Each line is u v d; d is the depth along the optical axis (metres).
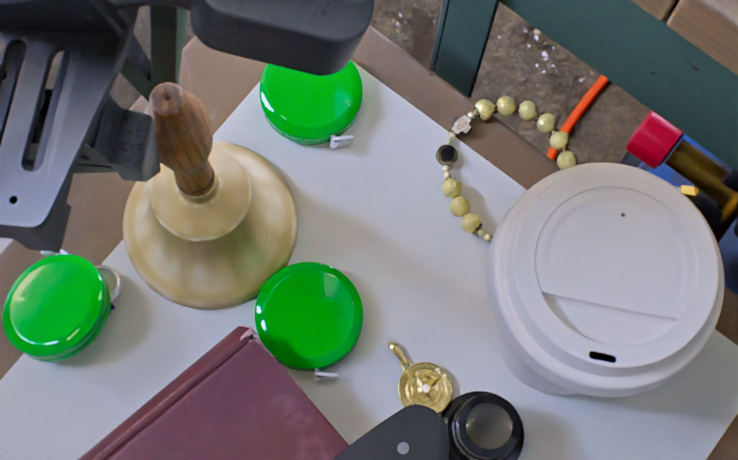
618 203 0.484
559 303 0.478
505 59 1.451
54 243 0.383
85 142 0.371
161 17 0.439
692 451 0.586
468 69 0.722
